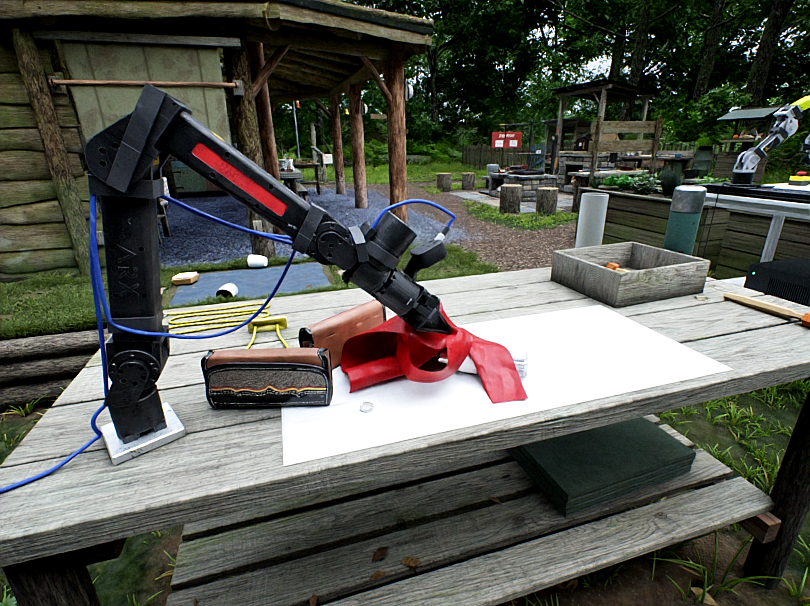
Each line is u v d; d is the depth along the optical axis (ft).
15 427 5.954
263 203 1.731
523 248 15.389
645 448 3.760
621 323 3.080
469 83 74.429
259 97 15.639
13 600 3.659
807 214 6.106
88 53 10.502
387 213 1.943
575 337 2.875
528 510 3.433
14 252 11.531
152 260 1.697
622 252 4.250
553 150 26.479
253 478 1.712
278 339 2.946
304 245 1.817
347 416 2.084
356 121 24.100
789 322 3.075
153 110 1.462
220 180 1.652
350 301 3.625
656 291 3.457
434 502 3.526
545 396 2.217
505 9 67.043
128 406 1.817
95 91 10.703
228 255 15.226
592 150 21.025
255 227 13.076
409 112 66.428
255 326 3.024
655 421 4.492
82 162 11.588
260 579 2.926
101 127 10.969
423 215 22.862
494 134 34.714
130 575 3.854
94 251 1.558
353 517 3.398
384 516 3.402
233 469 1.762
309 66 24.827
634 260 4.263
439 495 3.595
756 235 10.380
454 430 1.975
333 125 31.663
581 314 3.253
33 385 6.308
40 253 11.709
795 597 3.572
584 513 3.395
